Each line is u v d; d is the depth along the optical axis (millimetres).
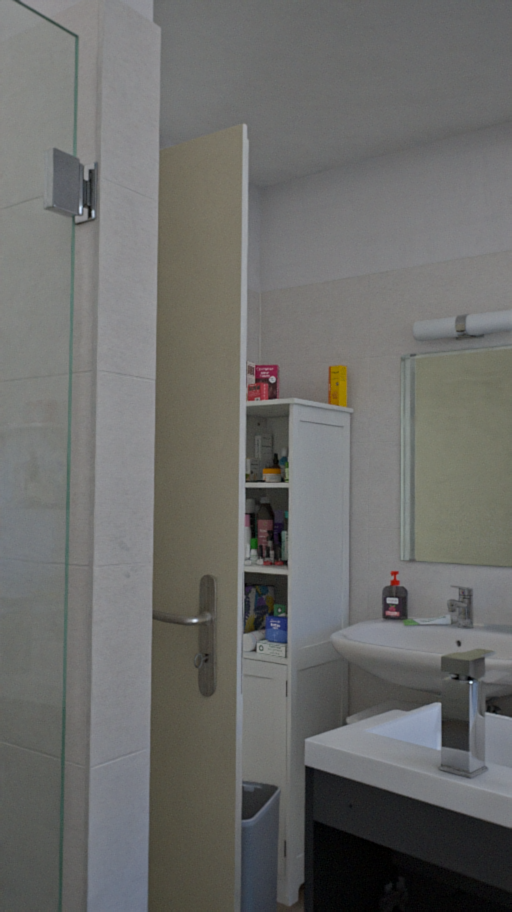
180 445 1649
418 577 2748
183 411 1648
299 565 2650
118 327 1289
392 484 2819
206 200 1634
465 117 2607
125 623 1291
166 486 1667
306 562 2684
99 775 1242
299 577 2649
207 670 1579
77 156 1299
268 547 2760
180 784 1615
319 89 2437
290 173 3077
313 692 2705
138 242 1328
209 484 1601
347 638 2436
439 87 2417
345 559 2878
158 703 1656
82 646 1248
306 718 2669
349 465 2911
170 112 2594
